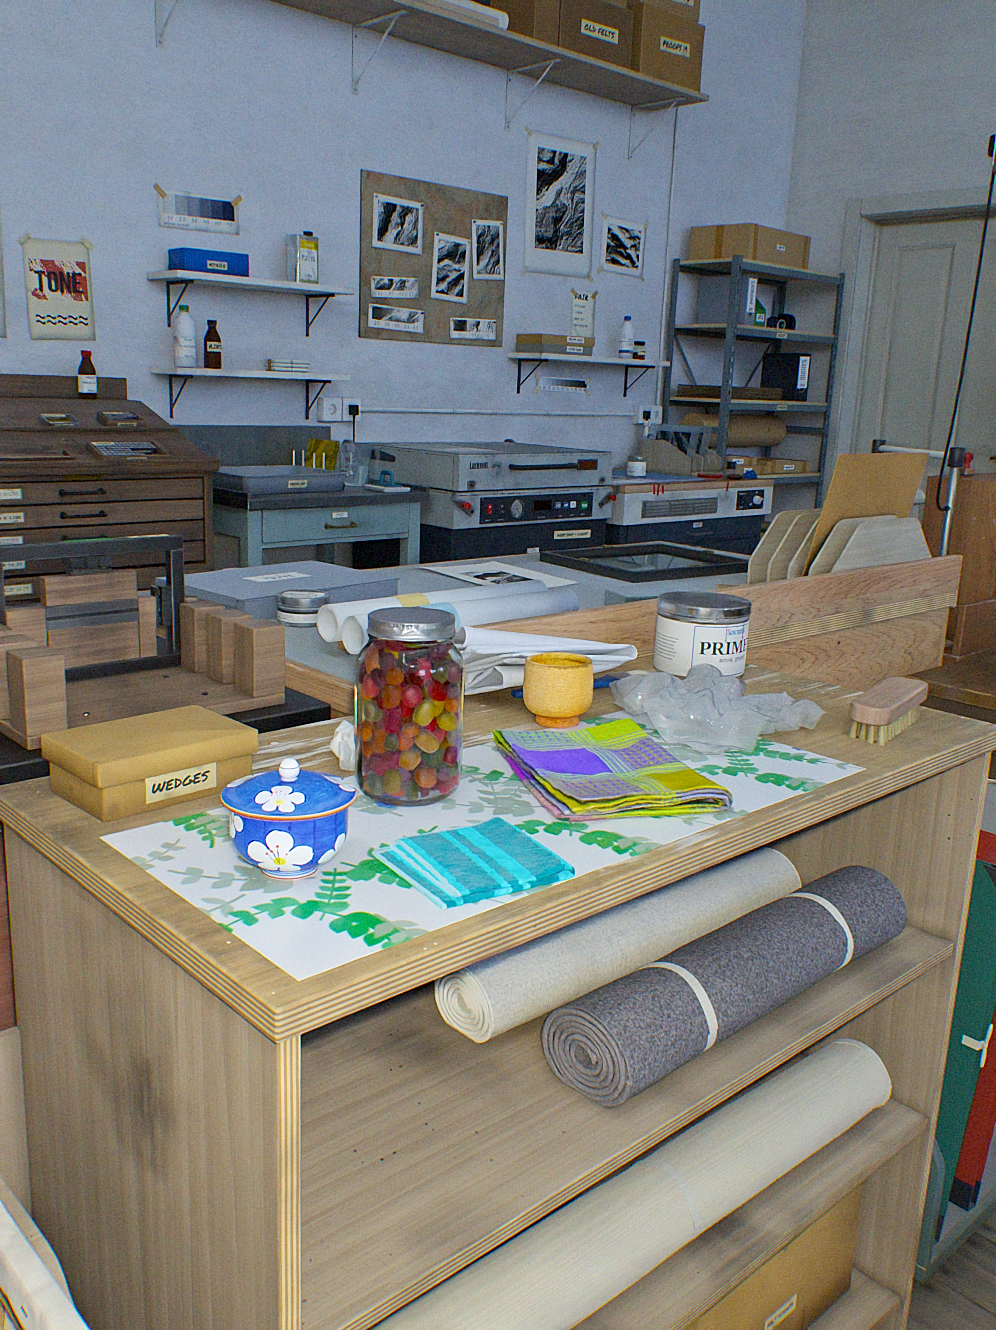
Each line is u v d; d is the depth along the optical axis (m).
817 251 5.935
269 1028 0.707
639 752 1.176
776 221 5.990
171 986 0.825
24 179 3.467
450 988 1.194
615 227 5.199
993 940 1.586
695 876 1.423
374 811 1.023
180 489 3.373
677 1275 1.209
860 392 6.019
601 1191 1.220
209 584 1.866
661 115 5.258
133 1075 0.899
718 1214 1.253
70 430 3.328
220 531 3.670
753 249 5.286
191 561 3.540
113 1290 0.997
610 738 1.220
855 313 5.859
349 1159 0.991
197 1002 0.796
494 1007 1.151
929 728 1.356
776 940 1.244
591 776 1.110
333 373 4.344
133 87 3.631
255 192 3.983
